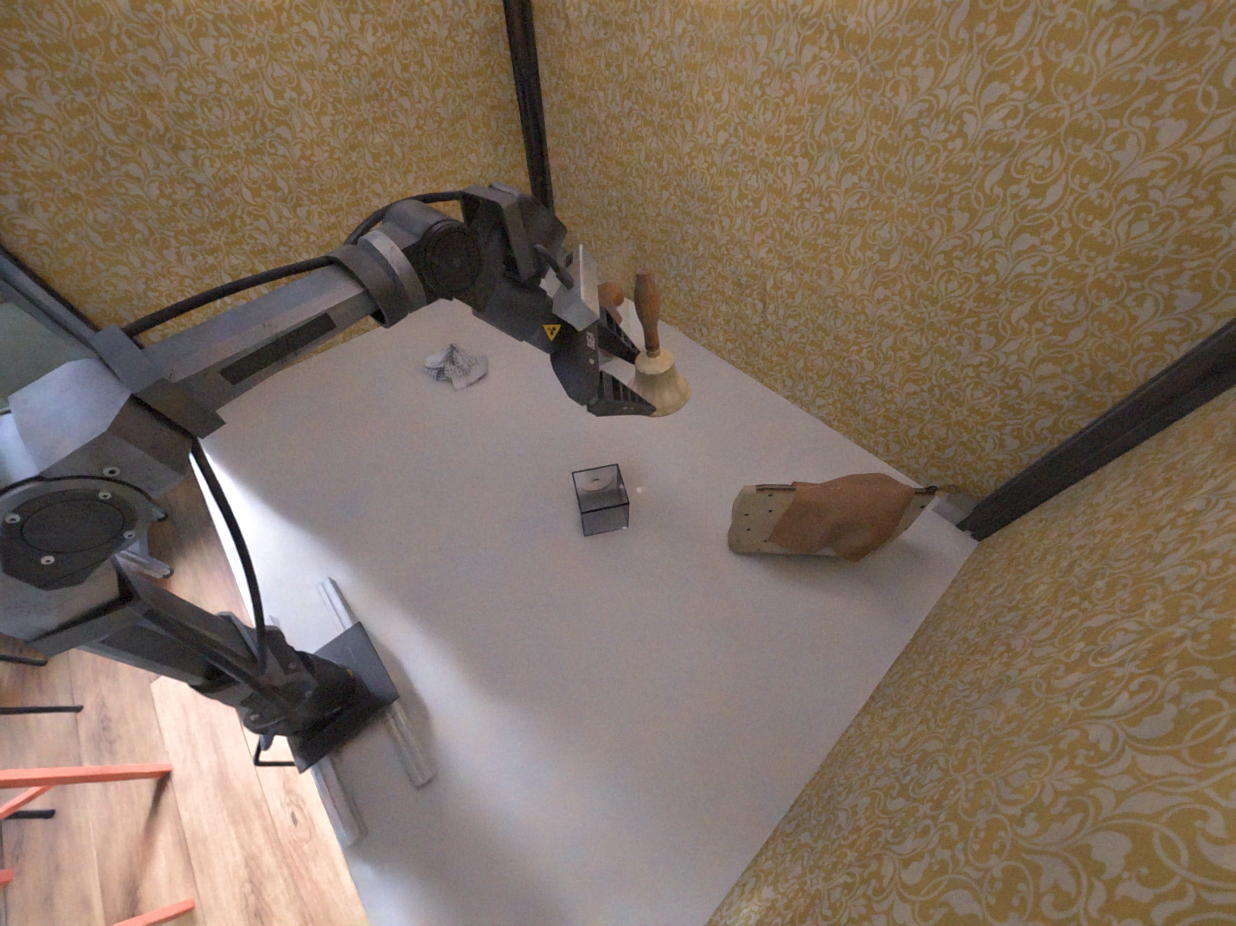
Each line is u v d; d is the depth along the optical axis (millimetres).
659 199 811
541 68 848
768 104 581
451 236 301
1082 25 363
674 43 629
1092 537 391
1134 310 432
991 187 462
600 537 682
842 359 710
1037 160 426
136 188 631
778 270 708
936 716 377
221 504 305
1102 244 424
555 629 601
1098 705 242
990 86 422
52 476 203
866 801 364
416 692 557
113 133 587
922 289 566
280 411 850
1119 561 330
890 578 636
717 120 645
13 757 1250
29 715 1314
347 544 680
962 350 570
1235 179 348
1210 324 400
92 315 682
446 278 316
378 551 673
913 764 349
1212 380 394
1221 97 333
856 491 527
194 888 1084
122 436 216
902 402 673
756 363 857
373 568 656
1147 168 378
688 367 907
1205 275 387
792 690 552
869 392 707
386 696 531
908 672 503
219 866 1108
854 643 584
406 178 854
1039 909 185
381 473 759
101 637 273
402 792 496
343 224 832
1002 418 579
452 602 624
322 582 627
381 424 826
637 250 933
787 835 436
